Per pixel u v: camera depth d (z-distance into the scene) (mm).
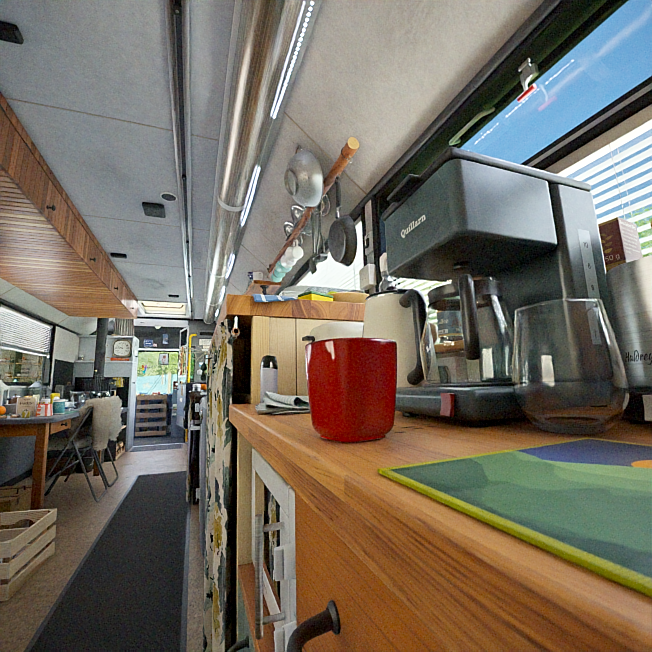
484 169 381
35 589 1485
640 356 310
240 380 1354
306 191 1361
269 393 669
